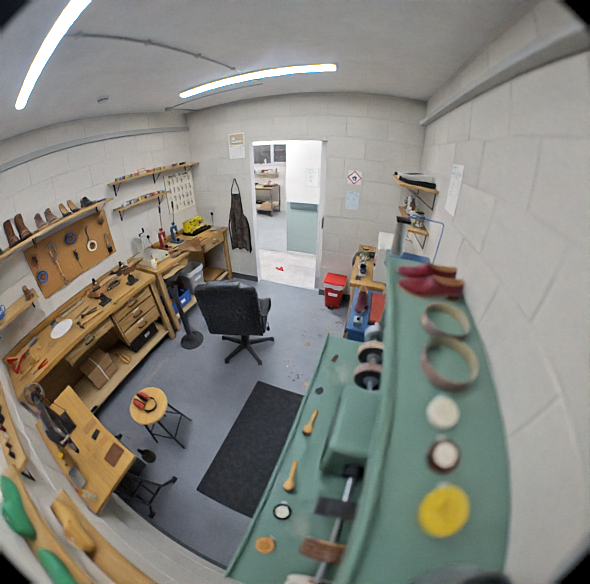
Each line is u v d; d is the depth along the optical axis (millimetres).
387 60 901
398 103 1687
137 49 537
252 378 2156
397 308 747
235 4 401
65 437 583
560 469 124
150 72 867
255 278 3607
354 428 632
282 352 2451
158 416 1247
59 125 950
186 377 2105
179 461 1382
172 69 932
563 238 269
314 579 302
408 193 2192
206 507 1102
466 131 798
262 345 2530
